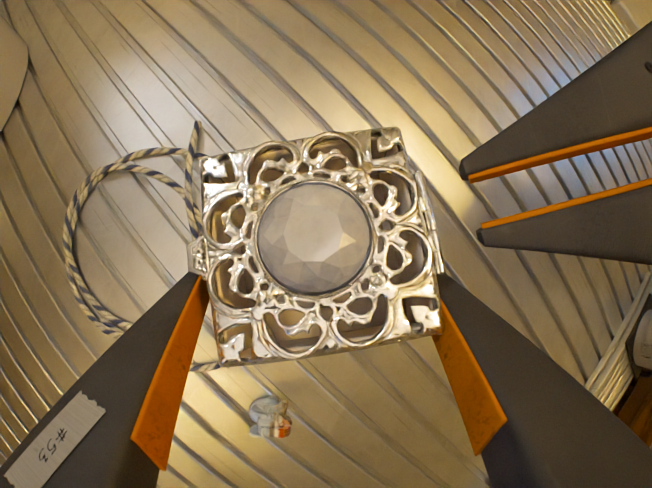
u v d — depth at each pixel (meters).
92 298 0.266
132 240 0.278
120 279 0.286
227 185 0.083
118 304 0.275
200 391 0.283
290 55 0.292
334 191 0.079
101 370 0.056
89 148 0.270
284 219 0.076
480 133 0.314
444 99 0.310
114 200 0.274
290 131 0.293
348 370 0.298
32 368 0.260
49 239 0.266
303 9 0.296
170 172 0.281
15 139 0.256
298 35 0.293
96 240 0.272
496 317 0.072
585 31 0.346
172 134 0.280
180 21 0.279
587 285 0.333
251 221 0.080
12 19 0.253
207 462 0.295
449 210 0.316
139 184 0.278
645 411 0.681
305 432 0.294
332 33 0.299
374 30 0.303
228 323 0.077
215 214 0.087
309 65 0.295
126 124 0.275
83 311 0.264
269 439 0.294
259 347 0.075
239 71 0.287
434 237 0.080
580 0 0.350
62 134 0.267
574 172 0.331
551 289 0.325
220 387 0.287
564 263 0.328
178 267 0.282
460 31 0.314
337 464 0.298
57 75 0.262
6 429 0.249
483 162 0.065
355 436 0.300
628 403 0.774
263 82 0.290
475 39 0.316
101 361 0.059
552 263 0.325
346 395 0.298
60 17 0.258
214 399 0.285
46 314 0.264
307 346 0.079
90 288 0.271
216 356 0.285
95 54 0.279
